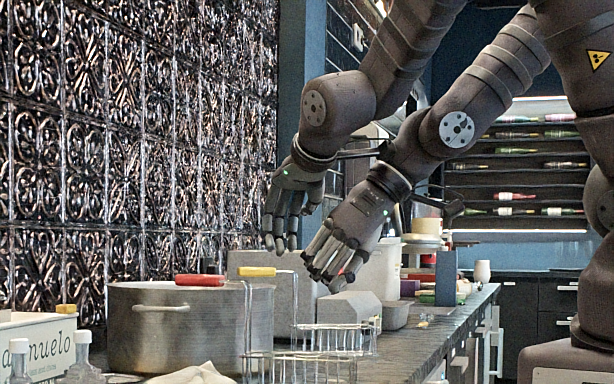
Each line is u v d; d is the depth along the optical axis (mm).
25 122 1866
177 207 2656
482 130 1398
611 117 1119
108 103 2210
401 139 1460
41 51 1919
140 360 1776
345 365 1980
